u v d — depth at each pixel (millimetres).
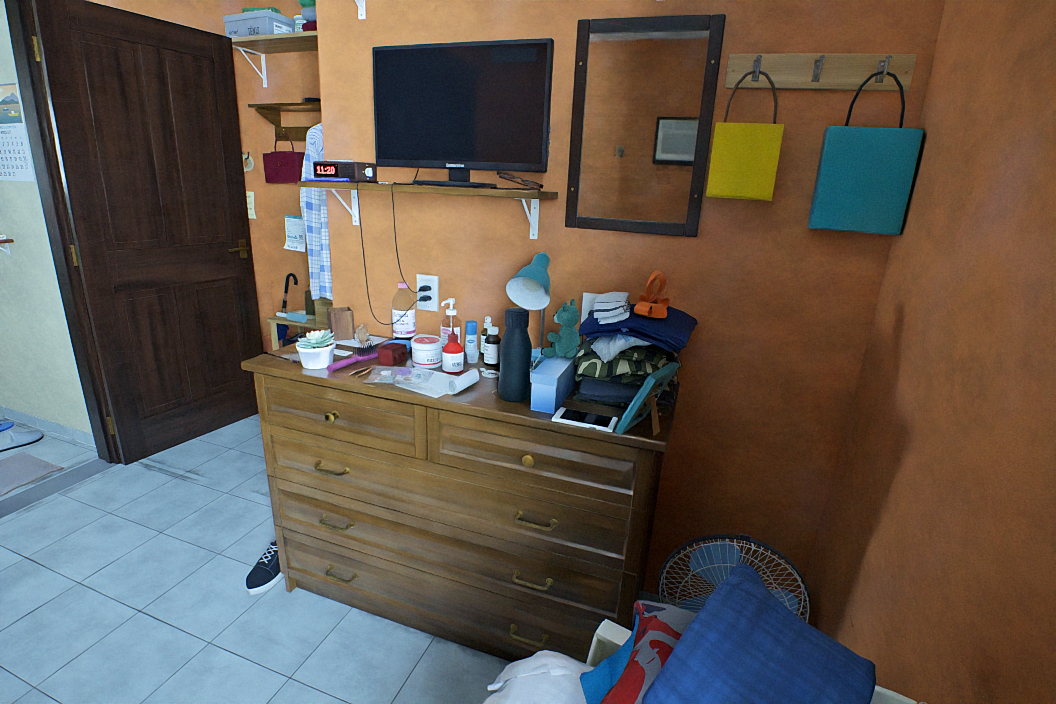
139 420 2534
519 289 1479
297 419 1528
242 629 1647
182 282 2607
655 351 1262
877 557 1082
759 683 537
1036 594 594
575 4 1367
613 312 1220
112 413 2425
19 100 2164
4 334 2702
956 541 790
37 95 2012
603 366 1295
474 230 1643
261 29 2573
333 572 1670
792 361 1442
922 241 1094
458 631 1557
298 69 2827
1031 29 763
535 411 1282
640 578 1318
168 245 2513
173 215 2507
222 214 2735
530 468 1315
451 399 1328
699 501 1650
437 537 1482
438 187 1439
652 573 1782
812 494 1526
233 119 2683
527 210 1489
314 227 1923
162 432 2648
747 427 1535
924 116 1168
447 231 1674
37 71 1977
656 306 1222
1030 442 652
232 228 2795
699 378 1541
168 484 2396
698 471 1623
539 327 1663
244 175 3002
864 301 1341
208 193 2646
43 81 1996
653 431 1180
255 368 1501
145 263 2432
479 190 1403
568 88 1433
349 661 1561
